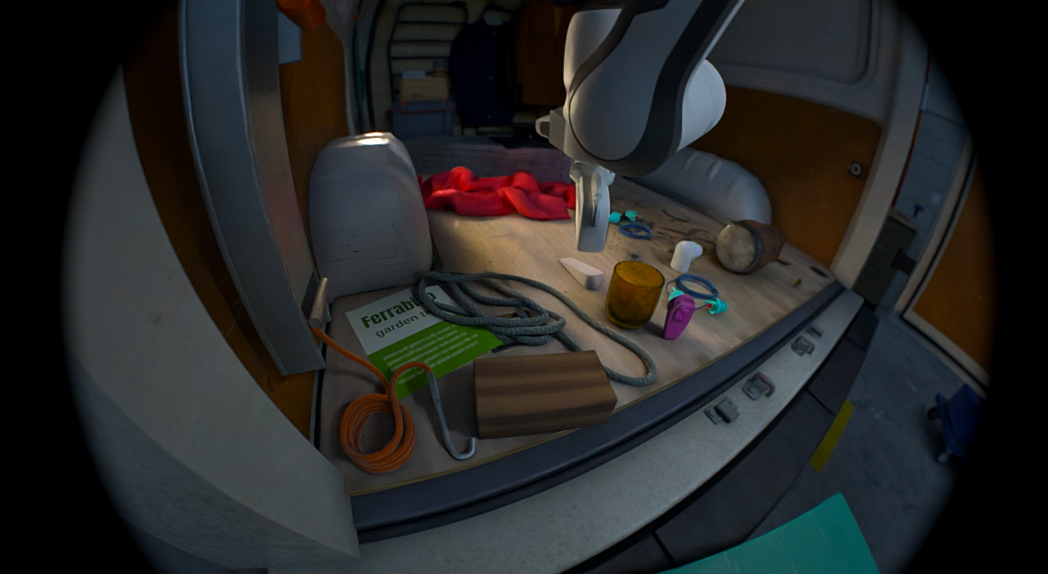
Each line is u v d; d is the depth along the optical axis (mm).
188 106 84
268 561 135
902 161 446
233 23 74
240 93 98
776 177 914
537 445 295
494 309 463
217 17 67
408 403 309
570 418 284
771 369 432
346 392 307
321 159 485
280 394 222
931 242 426
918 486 504
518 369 309
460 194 762
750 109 932
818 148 728
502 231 712
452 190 759
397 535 207
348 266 448
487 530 237
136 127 69
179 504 71
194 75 77
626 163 209
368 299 456
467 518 233
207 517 84
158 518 67
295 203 193
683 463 302
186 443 70
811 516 190
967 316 326
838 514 181
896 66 347
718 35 124
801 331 528
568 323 448
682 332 446
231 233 132
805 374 418
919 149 1209
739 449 313
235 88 95
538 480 274
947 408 627
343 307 433
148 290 68
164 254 80
